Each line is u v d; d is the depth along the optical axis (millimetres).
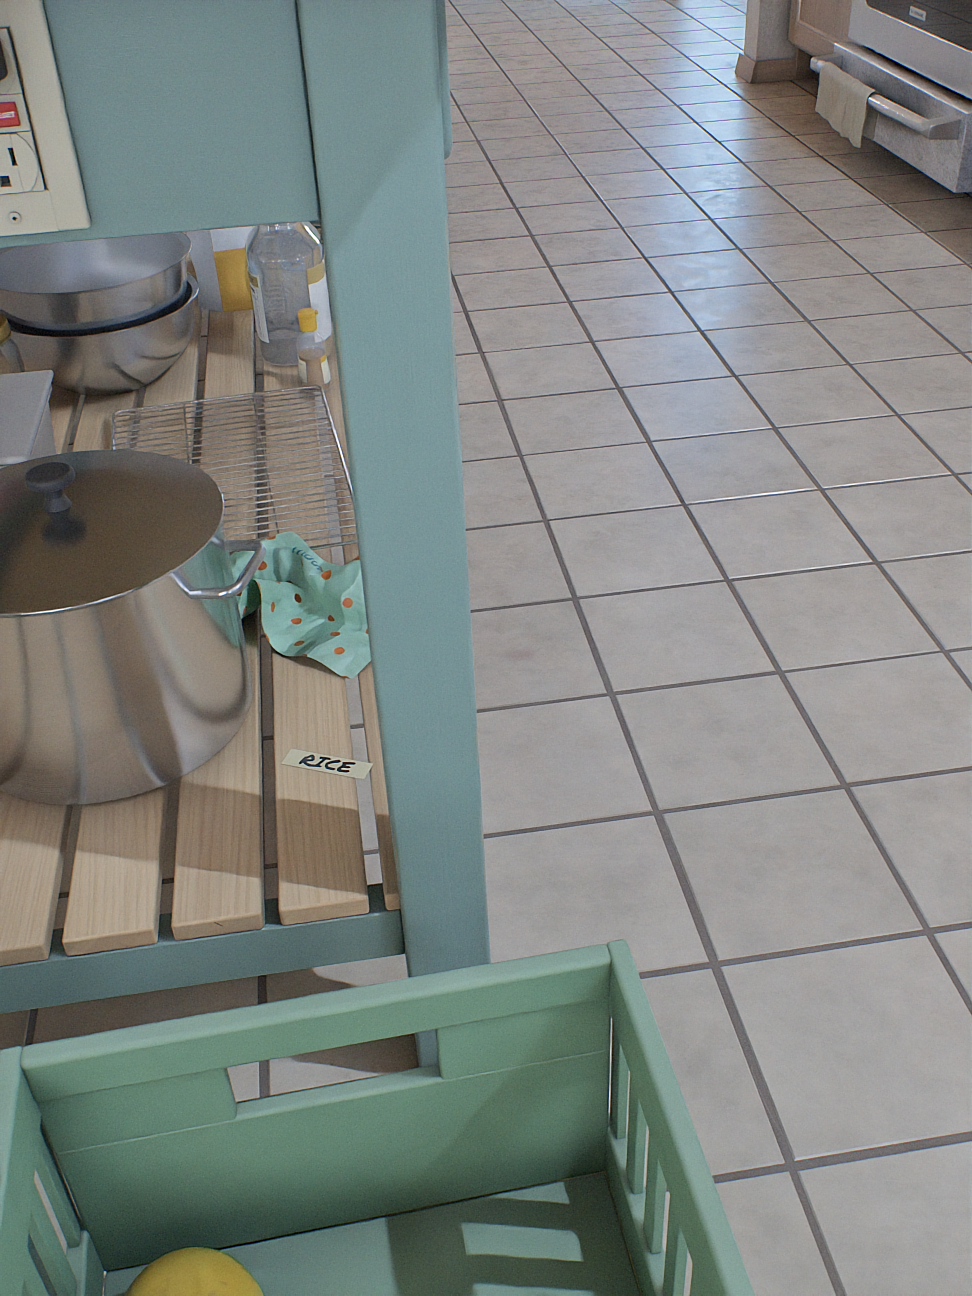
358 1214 755
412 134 643
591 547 1759
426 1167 742
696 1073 1074
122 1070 642
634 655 1554
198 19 606
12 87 604
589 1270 729
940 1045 1088
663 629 1596
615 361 2262
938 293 2463
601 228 2849
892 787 1348
